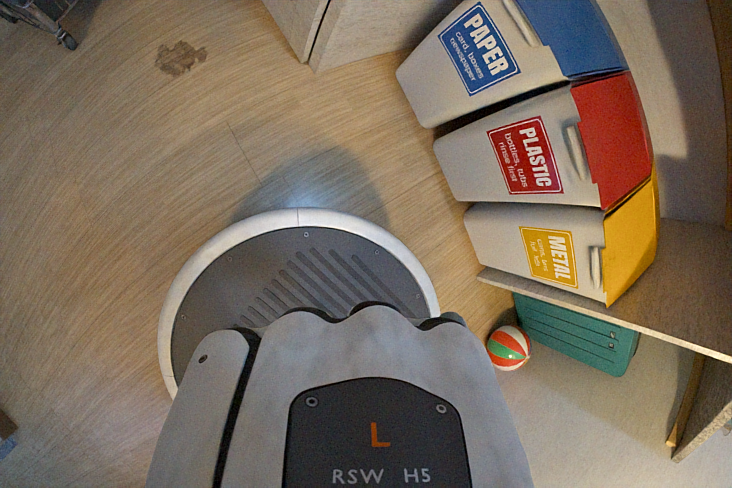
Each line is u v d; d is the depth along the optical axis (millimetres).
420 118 654
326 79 563
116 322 449
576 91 269
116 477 416
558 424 592
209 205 516
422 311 453
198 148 484
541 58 276
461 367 51
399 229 702
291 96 541
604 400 537
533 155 423
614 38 240
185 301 306
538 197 472
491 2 264
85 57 248
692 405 224
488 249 739
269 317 355
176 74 417
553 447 536
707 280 212
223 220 534
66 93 252
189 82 438
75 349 383
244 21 446
